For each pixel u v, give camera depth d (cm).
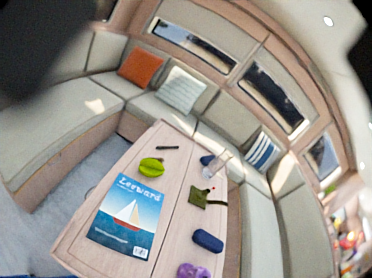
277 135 150.9
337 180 144.1
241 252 69.4
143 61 118.1
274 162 157.6
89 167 92.9
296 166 119.1
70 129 57.1
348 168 123.4
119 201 42.4
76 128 60.7
